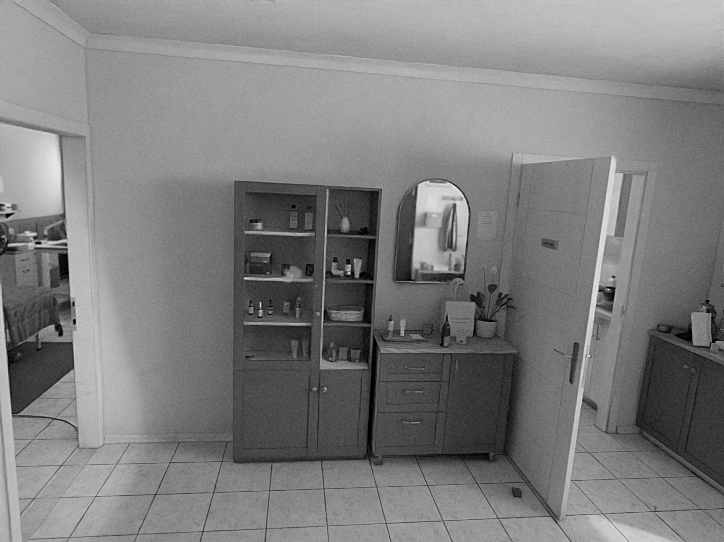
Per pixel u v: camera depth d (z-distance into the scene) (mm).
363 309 3165
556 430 2834
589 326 2568
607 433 3859
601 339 4138
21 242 6684
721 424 3092
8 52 2135
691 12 2048
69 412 3724
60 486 2844
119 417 3327
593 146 3419
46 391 4057
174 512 2676
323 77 3093
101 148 2998
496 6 2099
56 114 2573
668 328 3612
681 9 2022
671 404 3503
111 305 3181
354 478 3079
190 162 3082
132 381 3293
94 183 3030
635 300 3677
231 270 3243
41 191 7581
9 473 2215
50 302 4967
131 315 3210
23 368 4482
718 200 3627
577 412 2674
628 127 3427
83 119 2897
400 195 3301
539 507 2892
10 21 2143
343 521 2678
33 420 3576
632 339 3751
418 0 2080
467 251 3439
